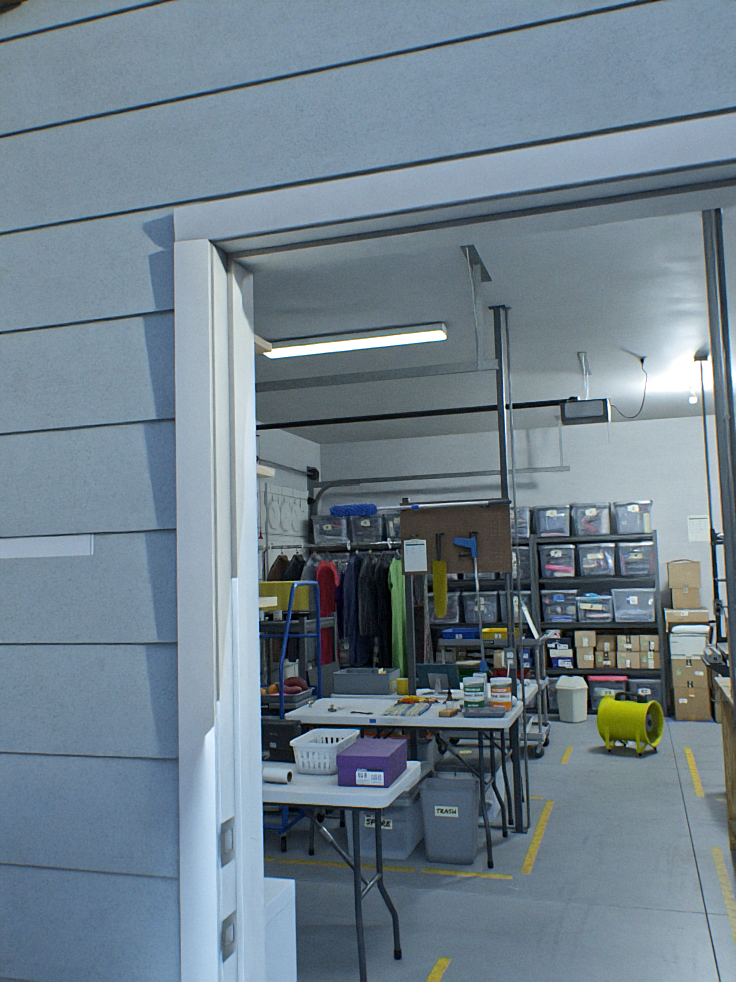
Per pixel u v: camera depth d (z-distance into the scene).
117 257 1.438
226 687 1.352
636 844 4.618
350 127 1.330
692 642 8.182
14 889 1.407
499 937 3.508
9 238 1.509
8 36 1.536
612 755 6.784
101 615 1.393
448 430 9.712
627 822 5.016
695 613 8.521
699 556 9.129
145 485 1.389
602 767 6.393
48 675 1.418
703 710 8.104
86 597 1.405
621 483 9.419
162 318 1.407
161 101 1.435
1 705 1.438
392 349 6.083
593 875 4.176
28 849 1.400
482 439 9.906
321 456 10.472
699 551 9.133
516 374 6.987
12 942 1.397
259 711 1.463
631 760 6.593
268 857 4.582
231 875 1.334
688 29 1.193
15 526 1.454
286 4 1.381
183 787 1.317
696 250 4.322
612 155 1.200
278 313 5.164
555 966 3.239
